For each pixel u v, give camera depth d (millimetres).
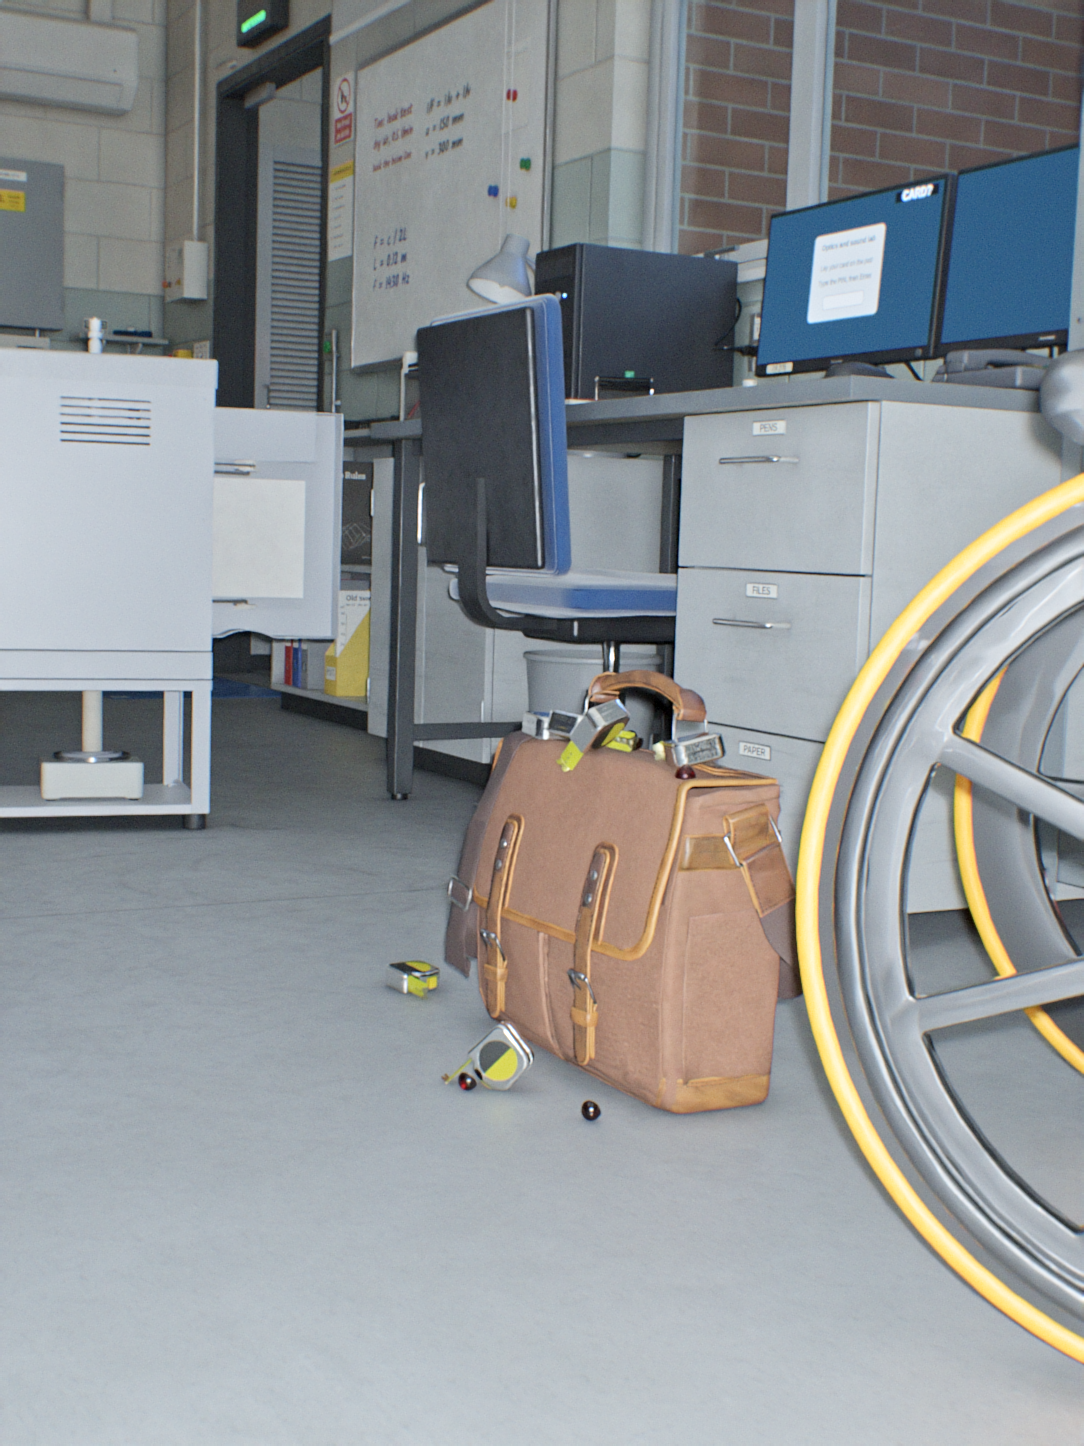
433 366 3106
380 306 5370
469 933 2032
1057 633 1626
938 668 1182
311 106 7433
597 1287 1313
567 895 1813
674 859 1695
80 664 3160
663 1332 1242
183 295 6734
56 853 2982
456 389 3040
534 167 4542
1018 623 1182
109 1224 1403
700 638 2684
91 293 7099
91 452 3128
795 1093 1795
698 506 2682
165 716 3574
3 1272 1307
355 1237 1392
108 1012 2016
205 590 3214
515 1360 1192
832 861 1233
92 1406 1112
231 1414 1107
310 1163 1553
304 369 7018
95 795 3338
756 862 1695
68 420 3111
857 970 1204
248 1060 1849
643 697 3652
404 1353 1197
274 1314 1251
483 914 2008
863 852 1204
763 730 2553
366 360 5467
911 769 1211
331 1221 1423
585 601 2871
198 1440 1075
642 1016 1716
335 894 2715
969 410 2412
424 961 2304
